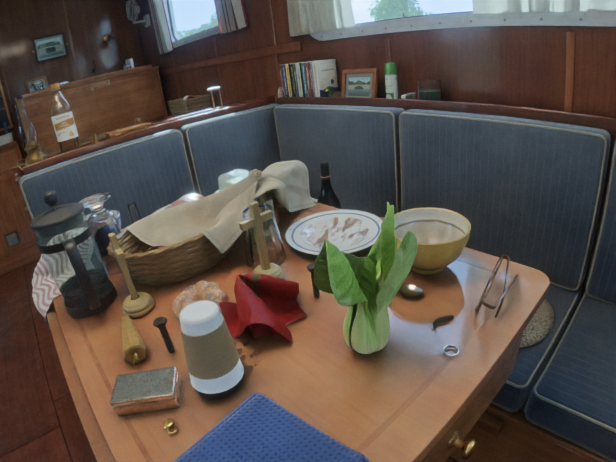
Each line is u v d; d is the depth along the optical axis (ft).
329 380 1.412
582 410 1.966
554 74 3.060
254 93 6.667
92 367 1.572
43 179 3.560
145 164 4.305
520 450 2.390
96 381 1.489
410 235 1.273
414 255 1.339
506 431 2.443
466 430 1.424
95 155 3.904
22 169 3.764
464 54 3.662
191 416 1.306
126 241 2.292
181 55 8.218
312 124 4.743
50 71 8.339
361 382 1.383
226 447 1.136
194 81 8.183
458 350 1.435
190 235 2.335
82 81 7.873
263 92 6.461
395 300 1.814
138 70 8.708
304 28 4.984
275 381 1.437
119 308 2.000
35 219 1.778
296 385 1.407
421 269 1.924
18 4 7.292
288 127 5.127
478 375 1.322
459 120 3.278
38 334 5.620
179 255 2.079
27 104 7.184
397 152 3.995
